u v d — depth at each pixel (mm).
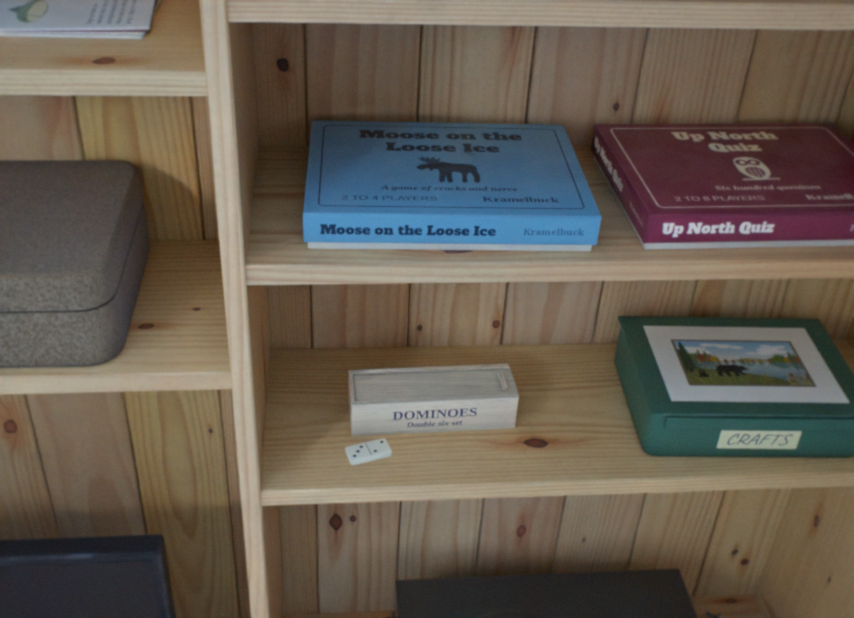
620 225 955
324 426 1110
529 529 1456
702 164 984
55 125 1036
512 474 1059
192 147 1064
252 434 971
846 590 1304
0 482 1313
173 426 1284
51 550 1047
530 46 1032
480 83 1051
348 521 1413
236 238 844
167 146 1061
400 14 750
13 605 1076
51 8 851
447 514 1423
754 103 1093
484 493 1052
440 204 892
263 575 1089
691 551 1516
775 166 988
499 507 1424
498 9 754
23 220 943
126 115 1037
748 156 1005
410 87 1047
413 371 1127
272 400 1144
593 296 1224
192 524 1389
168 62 775
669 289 1228
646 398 1073
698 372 1113
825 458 1102
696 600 1575
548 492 1060
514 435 1111
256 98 1039
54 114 1029
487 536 1457
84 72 754
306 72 1029
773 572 1517
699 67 1062
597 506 1441
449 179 934
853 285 1250
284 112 1050
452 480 1048
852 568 1288
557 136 1025
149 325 987
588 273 901
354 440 1093
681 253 915
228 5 734
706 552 1524
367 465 1061
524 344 1257
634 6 762
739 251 923
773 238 922
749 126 1068
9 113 1024
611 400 1170
